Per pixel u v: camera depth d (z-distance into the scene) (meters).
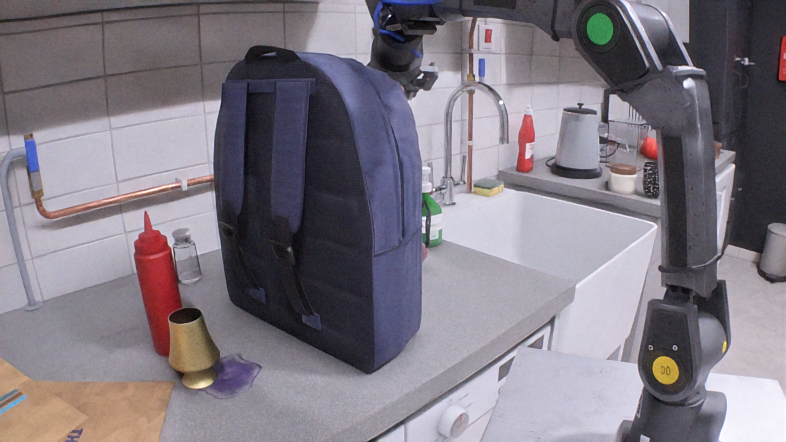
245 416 0.558
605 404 0.521
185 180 0.956
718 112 2.242
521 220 1.626
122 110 0.865
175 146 0.960
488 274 0.930
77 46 0.769
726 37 2.099
